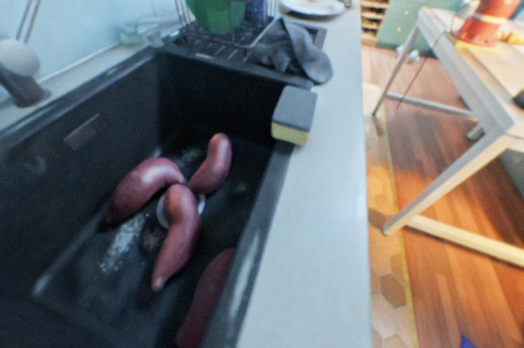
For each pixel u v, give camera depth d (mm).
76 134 328
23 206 284
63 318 291
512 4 787
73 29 388
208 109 525
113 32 460
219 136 444
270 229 208
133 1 488
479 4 854
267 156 528
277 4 778
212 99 496
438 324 918
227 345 149
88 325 294
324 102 369
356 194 246
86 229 375
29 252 301
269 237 205
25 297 294
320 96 381
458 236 952
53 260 334
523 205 1358
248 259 187
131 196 364
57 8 359
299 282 183
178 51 455
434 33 1086
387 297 974
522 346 885
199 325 248
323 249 202
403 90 2247
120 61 411
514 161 1463
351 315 169
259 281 181
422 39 2697
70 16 379
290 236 209
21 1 316
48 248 324
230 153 452
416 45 2763
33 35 338
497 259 1119
